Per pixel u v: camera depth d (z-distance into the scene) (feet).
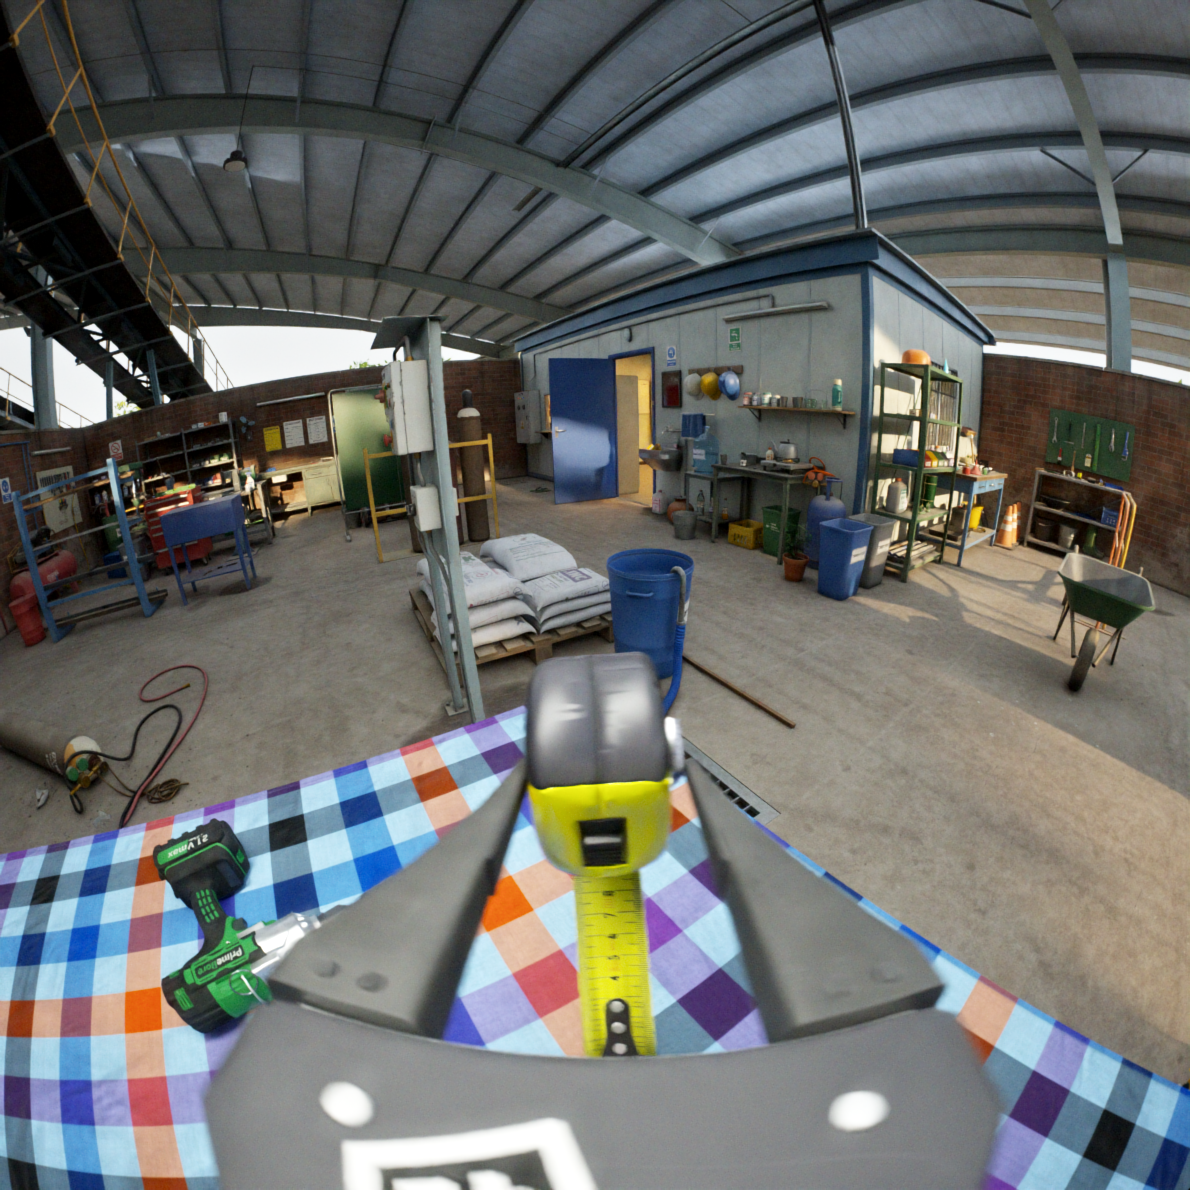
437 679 7.577
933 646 7.754
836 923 0.228
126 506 18.401
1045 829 3.469
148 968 0.892
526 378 28.248
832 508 11.219
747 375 13.774
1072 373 11.304
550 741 0.461
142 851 1.392
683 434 16.568
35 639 8.315
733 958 1.241
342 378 23.263
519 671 7.793
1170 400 7.735
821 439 12.088
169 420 18.566
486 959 1.273
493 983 1.188
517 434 29.349
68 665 7.371
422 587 9.773
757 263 11.750
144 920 1.075
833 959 0.197
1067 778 4.023
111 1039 0.549
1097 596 5.219
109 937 0.925
